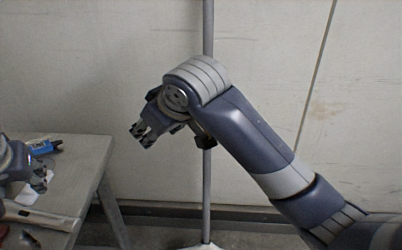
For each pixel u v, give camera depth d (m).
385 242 0.319
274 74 0.966
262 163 0.485
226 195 1.417
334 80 0.965
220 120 0.471
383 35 0.857
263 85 0.997
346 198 1.368
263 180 0.498
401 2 0.795
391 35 0.855
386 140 1.119
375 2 0.799
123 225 1.100
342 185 1.309
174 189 1.414
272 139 0.487
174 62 0.962
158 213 1.488
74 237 0.670
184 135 1.175
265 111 1.068
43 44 0.952
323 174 1.270
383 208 1.398
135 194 1.462
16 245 0.640
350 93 0.994
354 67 0.930
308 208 0.488
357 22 0.838
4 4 0.874
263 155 0.482
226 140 0.485
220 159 1.253
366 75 0.945
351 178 1.275
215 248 1.335
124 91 1.053
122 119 1.142
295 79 0.973
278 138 0.497
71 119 1.160
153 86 1.030
